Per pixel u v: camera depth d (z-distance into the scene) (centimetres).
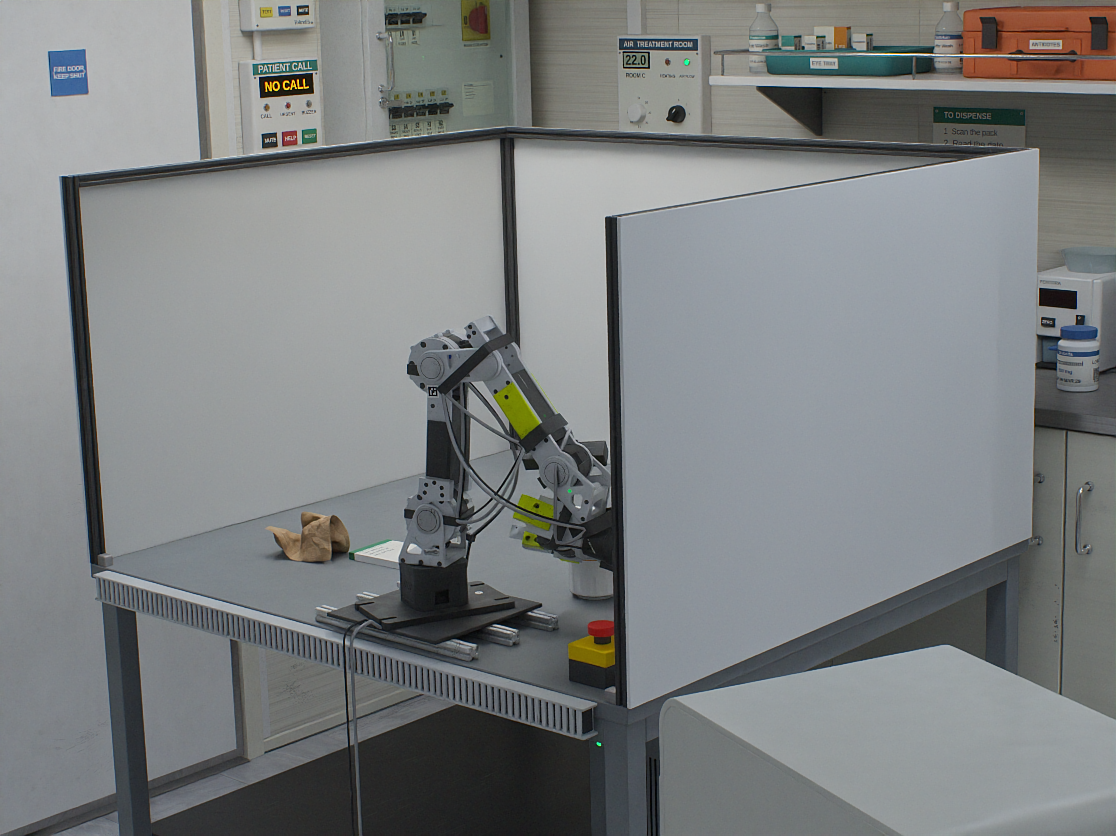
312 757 466.4
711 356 285.7
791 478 303.2
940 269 326.6
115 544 361.6
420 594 313.7
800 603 308.6
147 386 362.8
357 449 401.6
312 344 389.9
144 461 364.2
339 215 391.1
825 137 447.0
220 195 369.7
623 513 276.3
